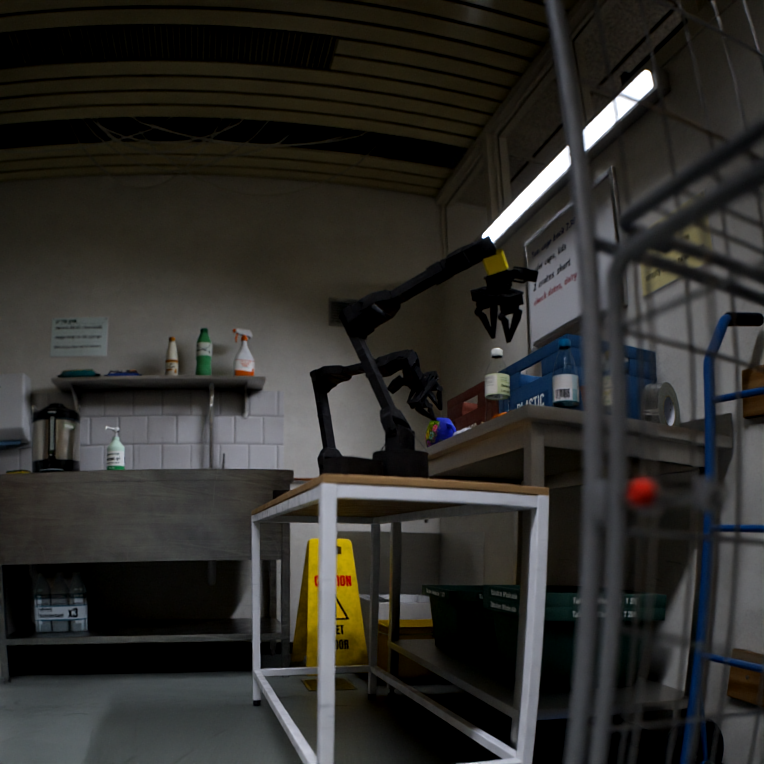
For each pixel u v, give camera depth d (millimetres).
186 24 1610
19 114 2019
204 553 2454
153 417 2894
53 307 2721
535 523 1119
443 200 2854
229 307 2857
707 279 365
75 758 1570
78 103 2012
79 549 2374
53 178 2584
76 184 2611
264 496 2451
